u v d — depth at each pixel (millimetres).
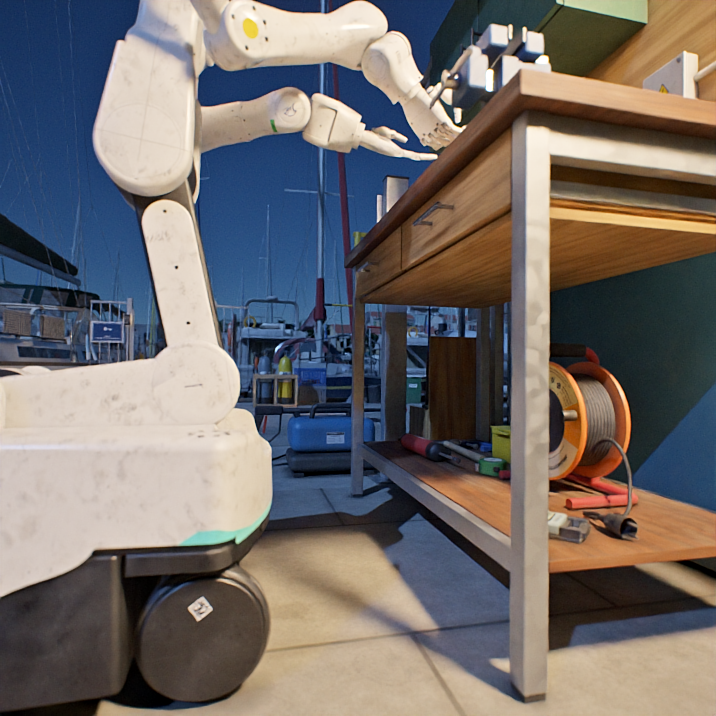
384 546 1277
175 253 839
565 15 1153
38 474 627
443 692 704
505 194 748
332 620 900
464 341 2091
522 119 705
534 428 689
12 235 7911
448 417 2068
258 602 688
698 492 1153
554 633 865
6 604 595
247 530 707
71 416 764
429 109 1012
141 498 635
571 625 893
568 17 1160
